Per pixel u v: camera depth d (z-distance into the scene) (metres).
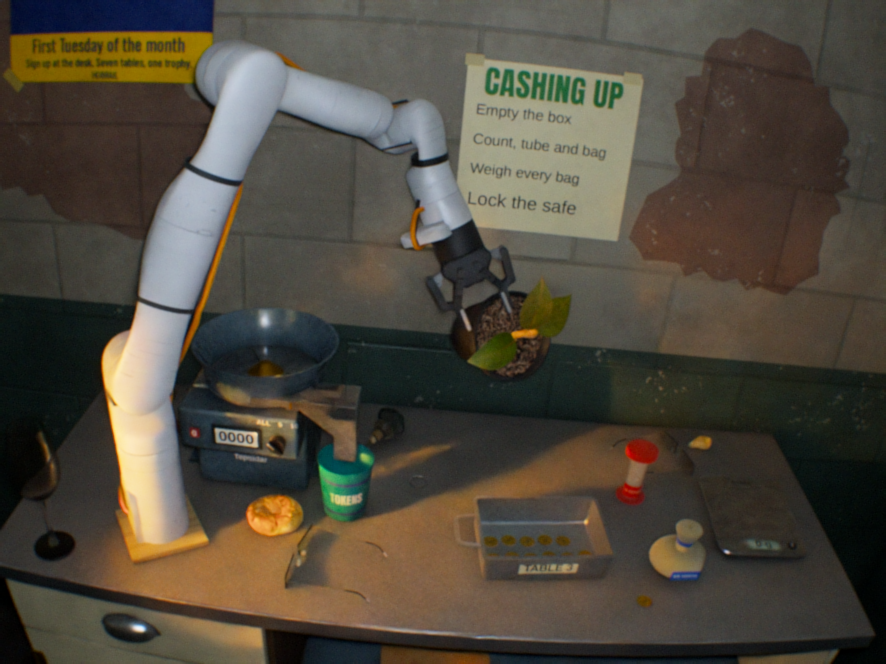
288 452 1.133
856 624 1.028
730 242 1.342
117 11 1.184
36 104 1.263
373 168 1.310
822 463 1.565
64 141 1.297
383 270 1.398
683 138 1.259
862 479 1.585
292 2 1.180
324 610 1.024
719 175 1.285
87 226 1.375
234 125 0.862
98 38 1.207
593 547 1.181
